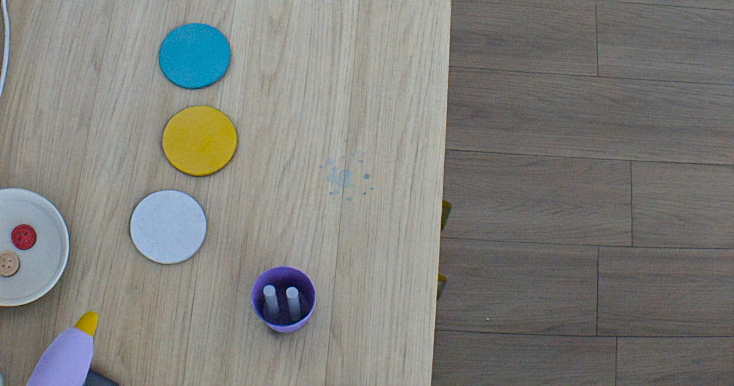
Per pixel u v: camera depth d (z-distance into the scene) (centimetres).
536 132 203.7
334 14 118.7
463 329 184.2
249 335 100.6
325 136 111.4
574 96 207.4
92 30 117.7
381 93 113.9
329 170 109.5
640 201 196.1
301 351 99.8
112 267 104.0
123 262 104.3
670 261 189.8
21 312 101.3
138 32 117.6
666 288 187.1
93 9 119.1
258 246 105.3
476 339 183.2
